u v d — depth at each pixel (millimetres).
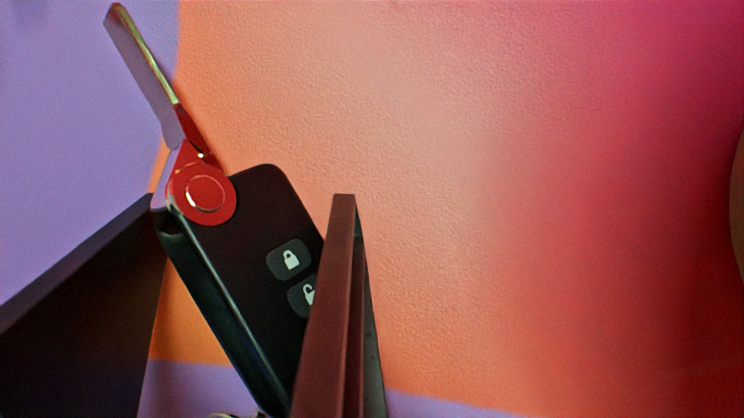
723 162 122
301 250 112
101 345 88
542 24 124
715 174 122
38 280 77
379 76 126
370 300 112
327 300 72
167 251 105
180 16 128
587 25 124
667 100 123
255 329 99
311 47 127
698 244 121
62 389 77
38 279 77
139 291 103
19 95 130
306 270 111
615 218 122
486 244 123
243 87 127
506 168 124
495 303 123
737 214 114
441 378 123
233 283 99
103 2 129
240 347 106
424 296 124
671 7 123
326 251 88
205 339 126
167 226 102
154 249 111
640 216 122
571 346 122
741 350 120
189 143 107
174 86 128
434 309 124
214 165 109
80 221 128
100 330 88
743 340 120
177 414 126
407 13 126
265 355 98
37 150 129
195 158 107
